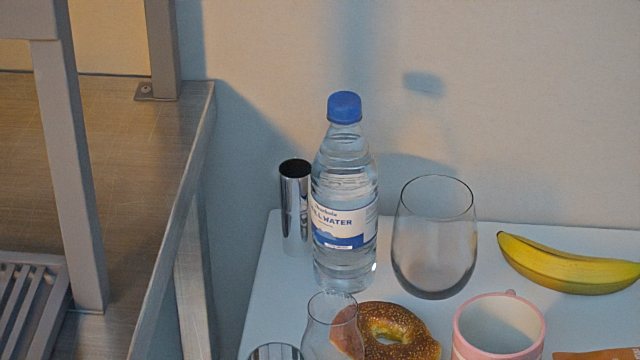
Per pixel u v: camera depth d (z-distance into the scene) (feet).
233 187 4.537
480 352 3.522
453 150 4.326
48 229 3.621
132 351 3.261
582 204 4.404
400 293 4.157
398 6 4.006
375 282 4.201
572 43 4.011
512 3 3.949
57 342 3.263
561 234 4.374
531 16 3.969
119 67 4.273
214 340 4.723
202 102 4.108
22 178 3.810
